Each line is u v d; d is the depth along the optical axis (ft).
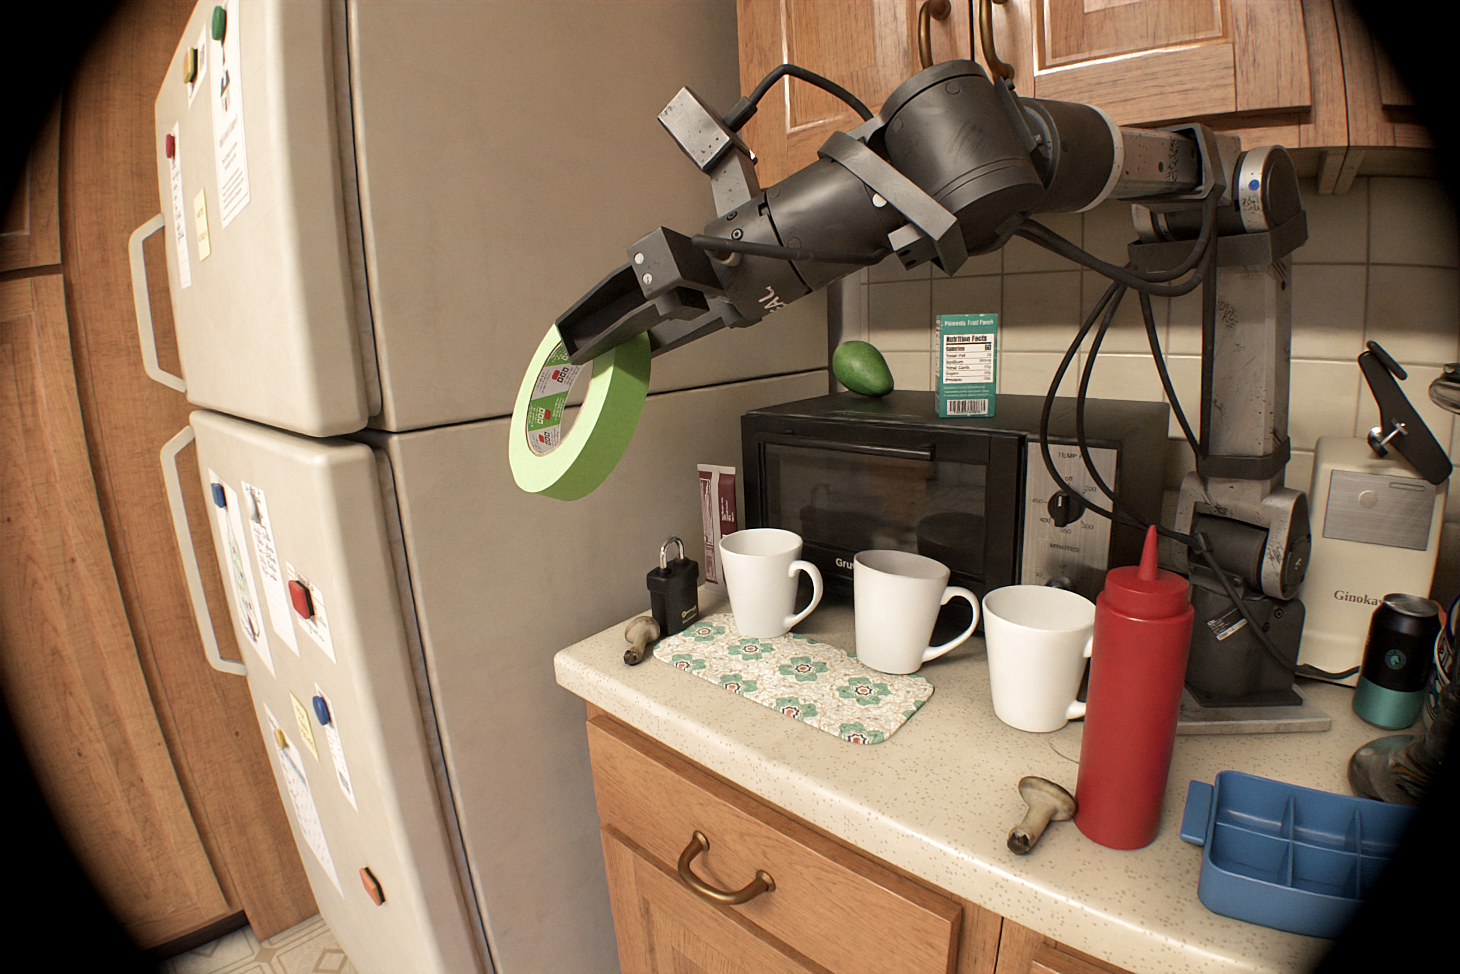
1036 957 1.274
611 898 2.411
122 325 3.370
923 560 2.161
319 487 1.789
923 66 1.933
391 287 1.862
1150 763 1.227
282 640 2.585
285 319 1.718
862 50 2.186
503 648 2.264
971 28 1.946
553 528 2.369
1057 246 1.029
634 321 1.087
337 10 1.662
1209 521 1.723
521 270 2.169
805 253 0.955
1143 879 1.199
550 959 2.535
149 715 3.566
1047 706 1.670
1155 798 1.251
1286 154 1.258
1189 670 1.773
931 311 3.289
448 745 2.140
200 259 2.452
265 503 2.288
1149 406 2.321
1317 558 1.821
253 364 2.062
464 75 1.936
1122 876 1.215
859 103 1.161
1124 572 1.278
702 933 2.050
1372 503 1.685
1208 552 1.679
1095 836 1.306
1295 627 1.629
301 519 1.963
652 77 2.478
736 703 1.937
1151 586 1.202
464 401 2.071
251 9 1.604
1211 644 1.702
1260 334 1.468
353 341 1.806
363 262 1.824
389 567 1.950
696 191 2.716
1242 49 1.487
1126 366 2.750
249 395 2.177
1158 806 1.263
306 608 2.048
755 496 2.667
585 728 2.571
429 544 2.031
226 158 1.948
